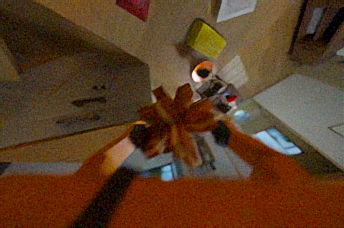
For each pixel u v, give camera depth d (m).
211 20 0.229
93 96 0.531
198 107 0.091
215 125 0.064
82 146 0.458
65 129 0.377
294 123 1.786
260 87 2.177
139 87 0.601
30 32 0.569
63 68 0.771
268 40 1.123
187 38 0.248
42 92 0.883
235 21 0.246
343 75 1.463
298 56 1.248
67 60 0.734
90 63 0.796
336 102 1.508
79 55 0.730
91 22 0.177
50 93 0.544
